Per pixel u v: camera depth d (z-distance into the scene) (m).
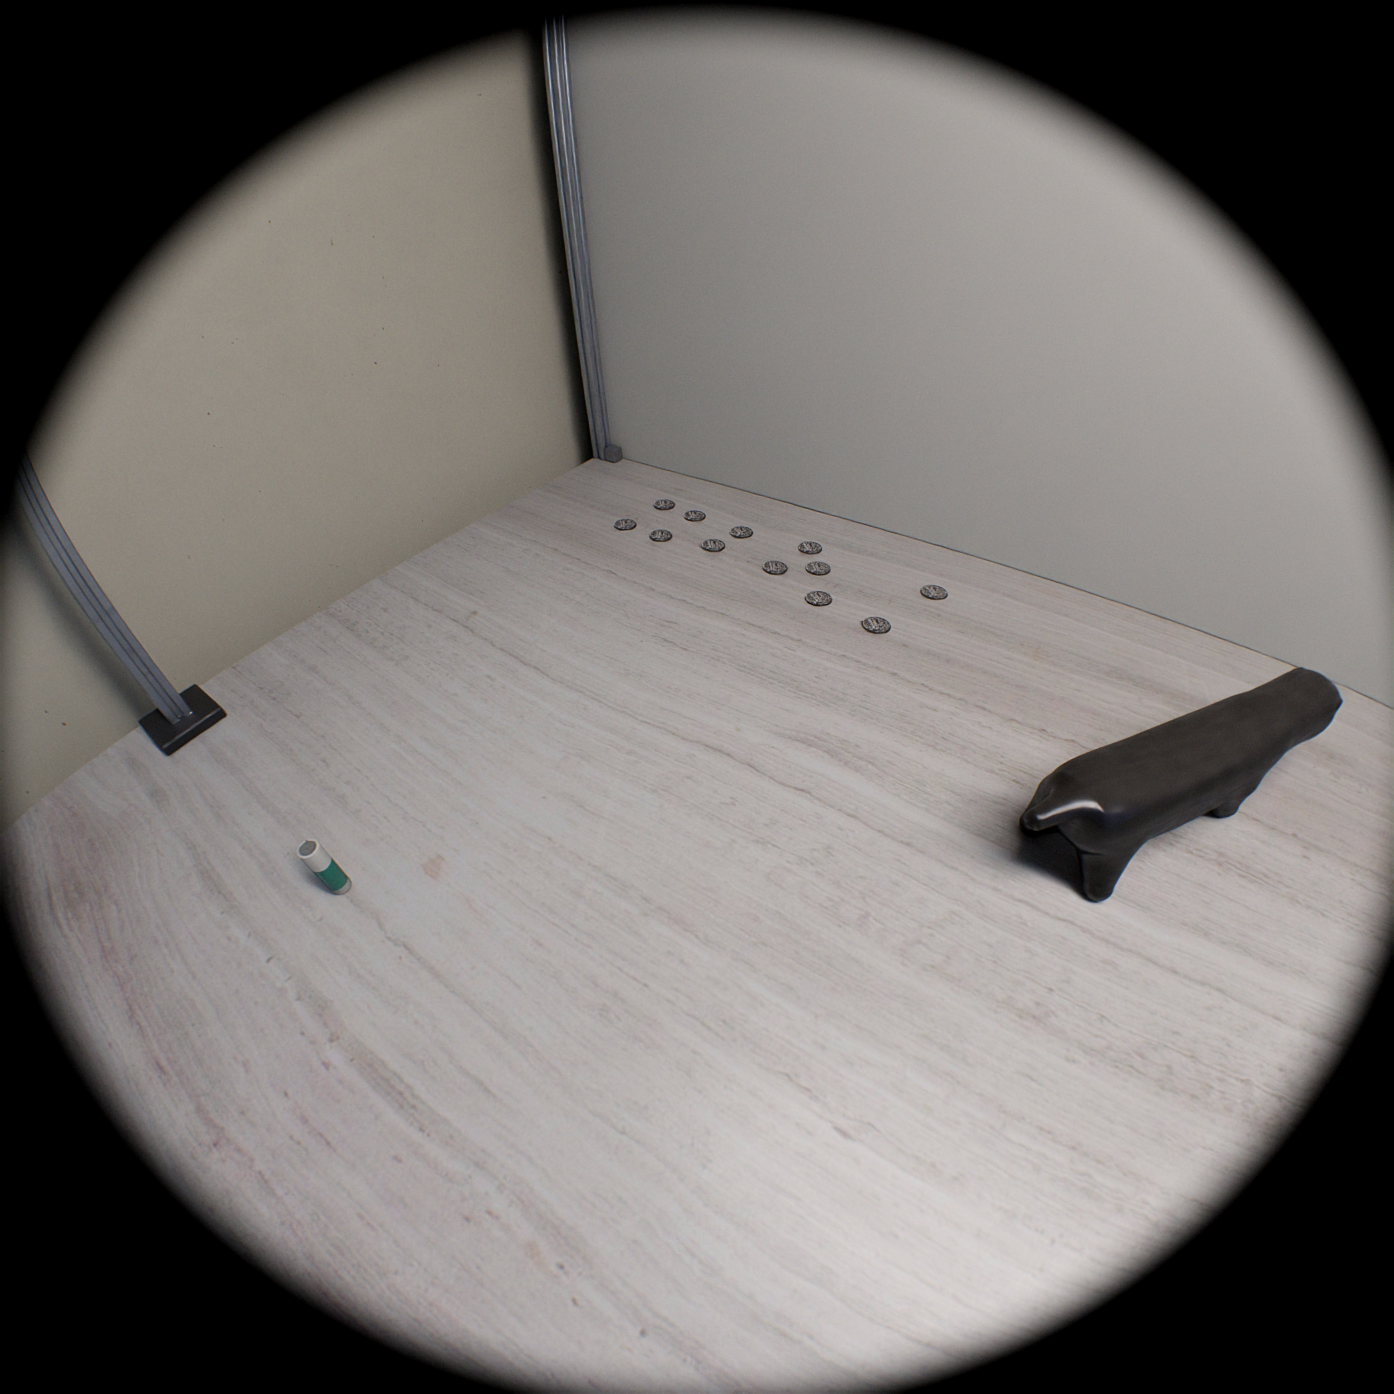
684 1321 0.244
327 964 0.368
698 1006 0.350
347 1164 0.289
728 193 0.570
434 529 0.778
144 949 0.370
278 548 0.626
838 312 0.592
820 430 0.685
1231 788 0.368
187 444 0.511
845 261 0.556
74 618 0.486
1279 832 0.414
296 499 0.620
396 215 0.565
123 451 0.468
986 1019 0.339
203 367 0.493
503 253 0.681
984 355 0.543
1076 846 0.362
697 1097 0.316
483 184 0.619
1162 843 0.414
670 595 0.635
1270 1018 0.322
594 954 0.373
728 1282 0.256
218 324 0.486
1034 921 0.379
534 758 0.485
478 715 0.519
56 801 0.458
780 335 0.640
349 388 0.614
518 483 0.856
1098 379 0.502
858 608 0.612
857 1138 0.299
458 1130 0.304
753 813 0.443
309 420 0.595
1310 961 0.343
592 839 0.431
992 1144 0.293
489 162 0.611
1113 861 0.359
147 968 0.360
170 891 0.402
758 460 0.754
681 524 0.737
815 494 0.740
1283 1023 0.319
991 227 0.473
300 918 0.390
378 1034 0.339
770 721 0.507
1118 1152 0.283
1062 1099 0.305
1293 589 0.504
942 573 0.653
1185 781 0.353
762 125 0.510
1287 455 0.447
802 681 0.540
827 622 0.598
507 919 0.390
